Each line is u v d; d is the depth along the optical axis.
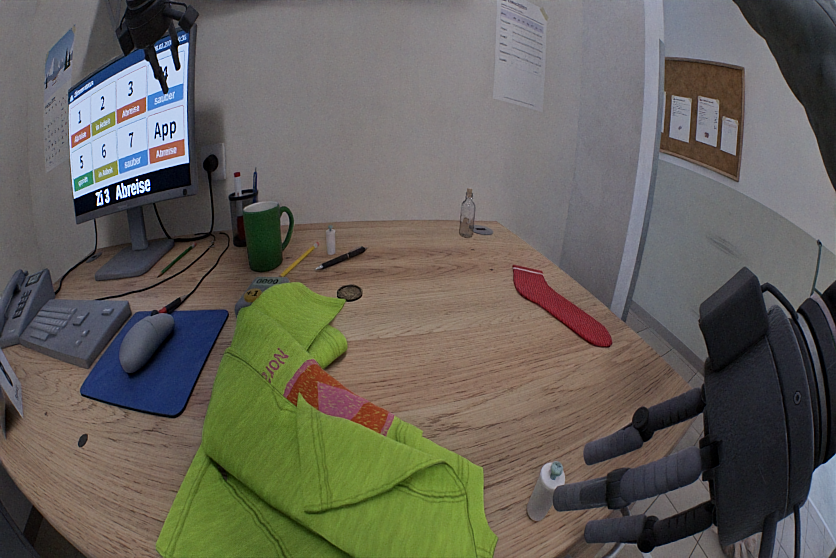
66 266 0.462
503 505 0.187
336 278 0.490
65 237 0.436
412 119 0.738
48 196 0.342
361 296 0.445
